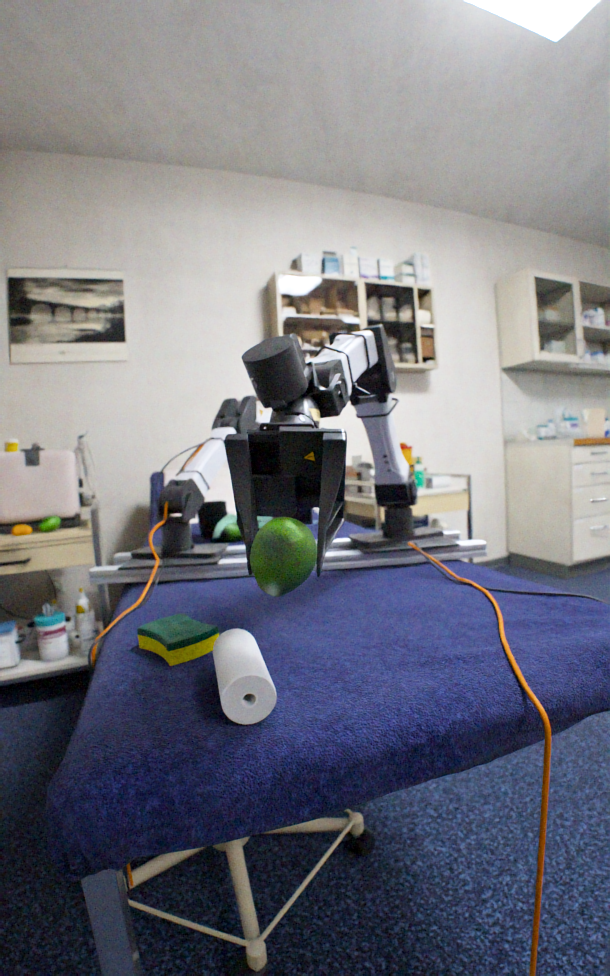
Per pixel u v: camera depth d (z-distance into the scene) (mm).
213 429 1091
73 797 295
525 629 523
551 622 528
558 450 2683
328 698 406
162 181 2246
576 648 450
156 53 1553
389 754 348
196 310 2350
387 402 769
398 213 2753
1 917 746
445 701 391
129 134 1988
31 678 1524
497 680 414
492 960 647
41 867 864
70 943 703
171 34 1478
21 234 2026
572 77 1735
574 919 697
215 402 2411
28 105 1724
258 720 368
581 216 2962
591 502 2672
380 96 1860
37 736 1357
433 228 2851
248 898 707
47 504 1643
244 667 376
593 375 3437
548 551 2814
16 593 2102
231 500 1903
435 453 2921
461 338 2960
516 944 668
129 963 328
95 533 1611
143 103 1803
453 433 2966
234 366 2437
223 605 684
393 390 756
